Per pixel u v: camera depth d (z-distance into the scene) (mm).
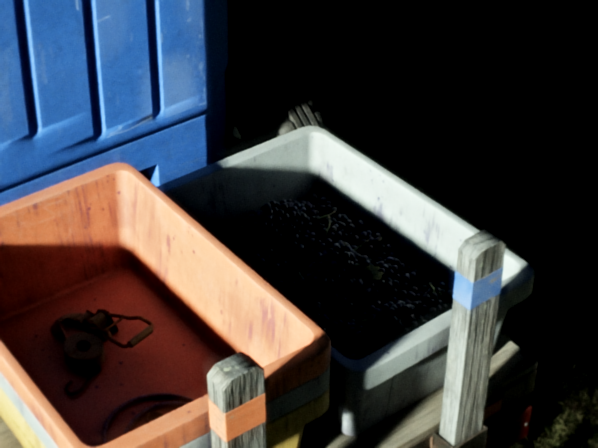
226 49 2333
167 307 1967
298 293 2003
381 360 1707
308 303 2007
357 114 3824
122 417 1752
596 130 3746
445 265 2044
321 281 1983
